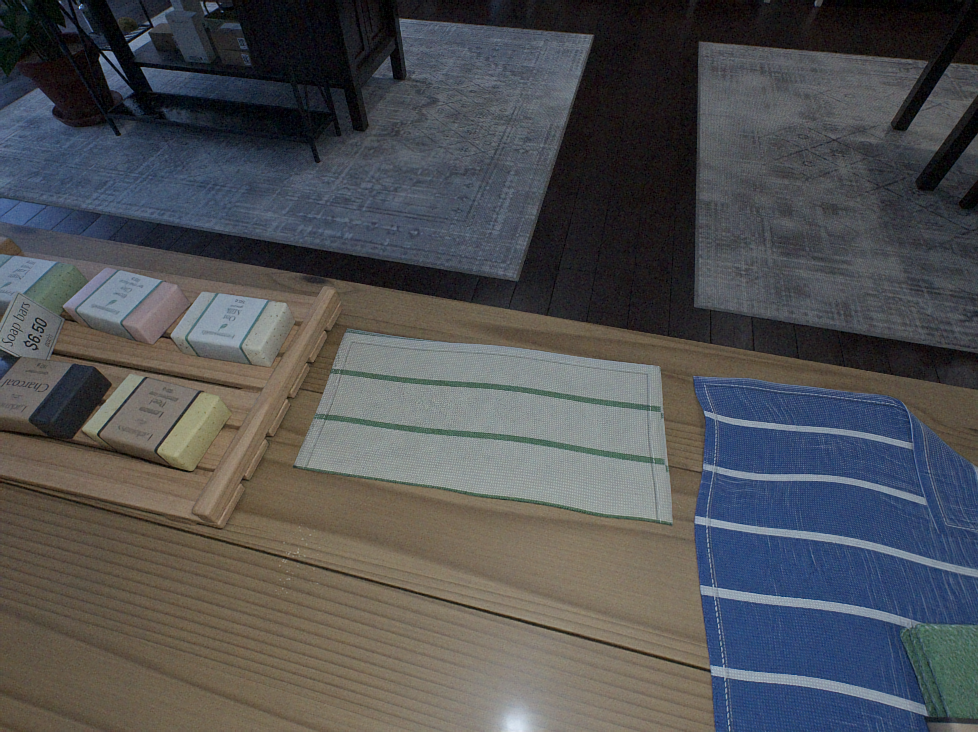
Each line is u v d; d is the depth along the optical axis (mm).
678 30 2990
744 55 2768
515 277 1753
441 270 1783
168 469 395
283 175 2136
